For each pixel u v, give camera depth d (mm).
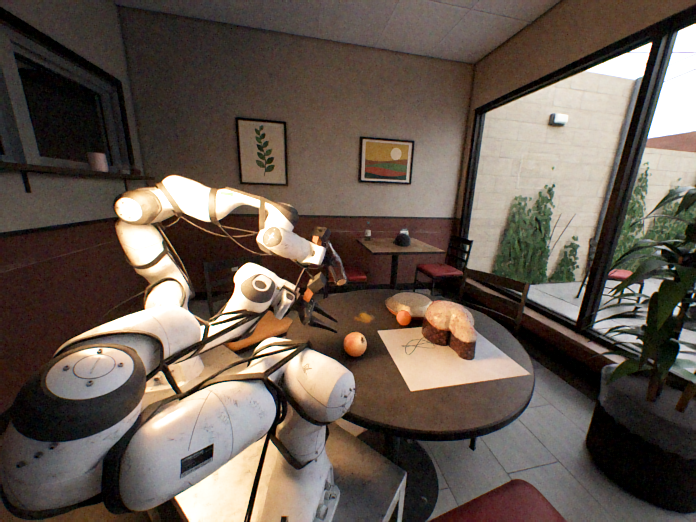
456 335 867
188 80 2429
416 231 3316
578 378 1866
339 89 2722
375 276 3349
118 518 989
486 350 896
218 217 831
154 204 751
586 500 1105
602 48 1726
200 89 2466
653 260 1017
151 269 838
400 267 3394
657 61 1480
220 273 2923
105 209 2023
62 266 1650
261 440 744
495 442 1352
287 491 531
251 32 2442
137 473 279
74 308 1732
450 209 3343
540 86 2230
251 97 2571
